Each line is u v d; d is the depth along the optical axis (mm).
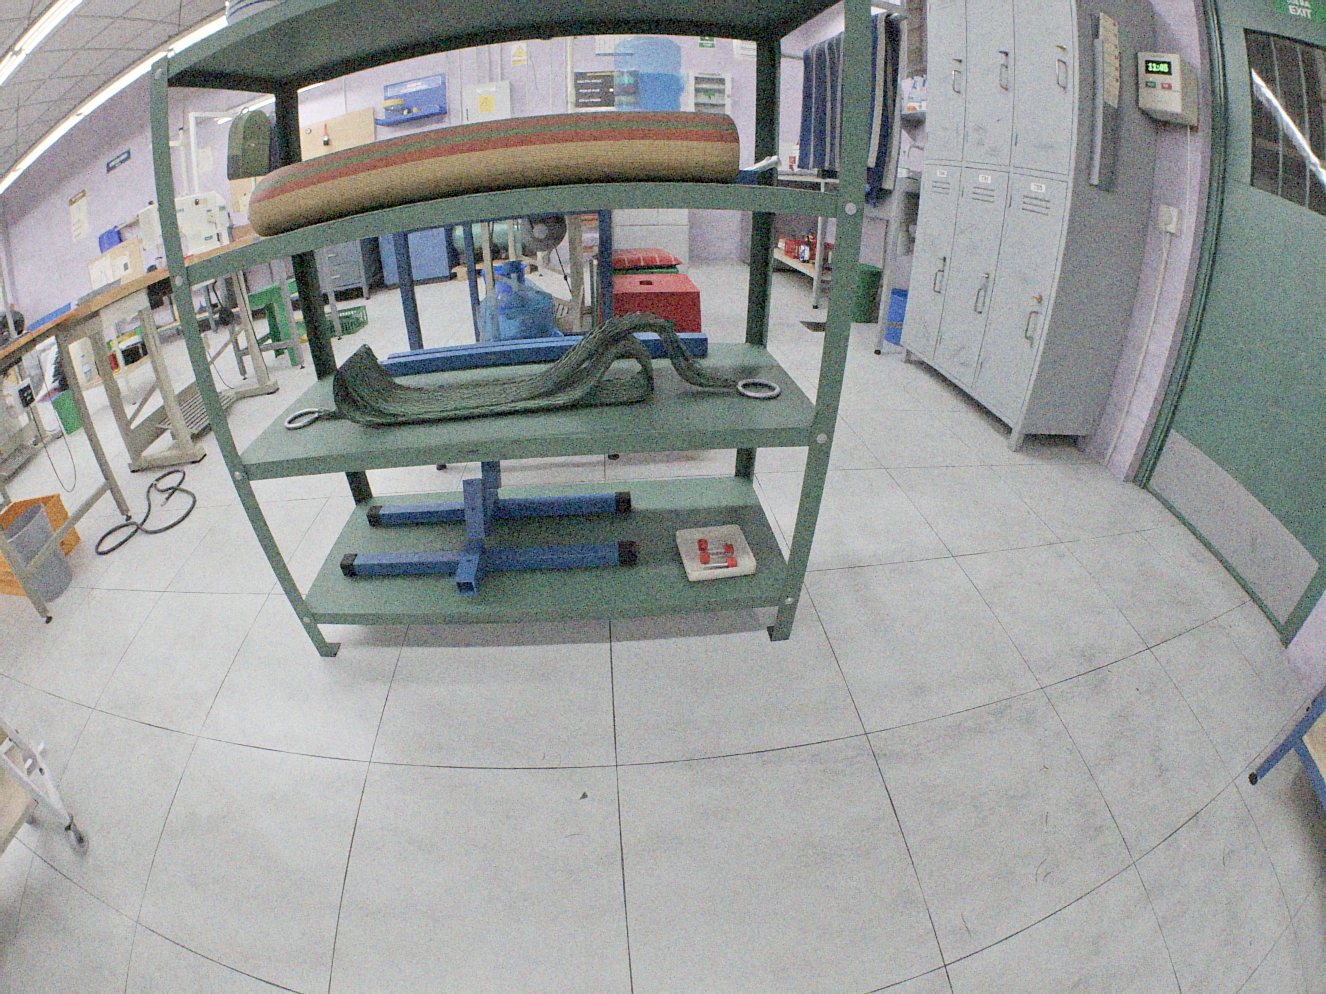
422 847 603
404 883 554
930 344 1975
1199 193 790
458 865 588
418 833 621
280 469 650
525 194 497
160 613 919
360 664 871
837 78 554
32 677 652
